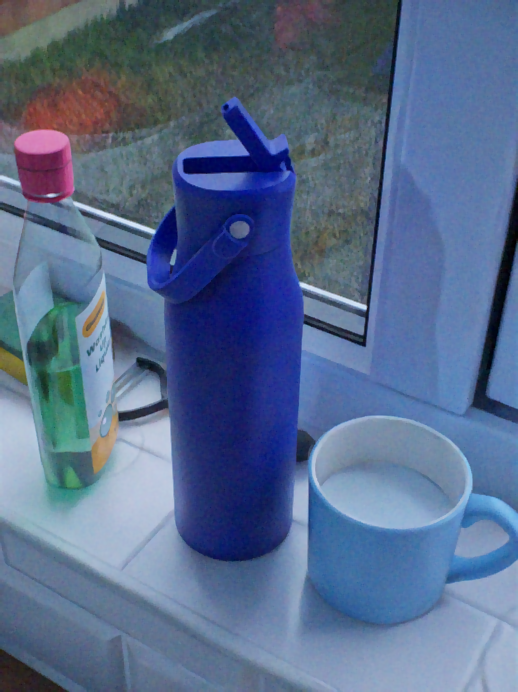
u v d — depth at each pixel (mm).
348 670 520
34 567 611
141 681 613
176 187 448
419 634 539
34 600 637
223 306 469
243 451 521
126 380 708
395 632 539
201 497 548
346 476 566
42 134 514
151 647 583
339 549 514
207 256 447
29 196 517
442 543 507
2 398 691
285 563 577
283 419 522
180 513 575
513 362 585
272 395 504
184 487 555
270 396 504
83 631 621
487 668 522
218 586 563
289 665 522
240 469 529
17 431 664
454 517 499
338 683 514
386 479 565
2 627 688
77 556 578
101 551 582
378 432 561
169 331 496
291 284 485
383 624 544
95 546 585
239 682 546
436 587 536
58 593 613
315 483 514
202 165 465
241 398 498
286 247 473
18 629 675
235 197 437
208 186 439
